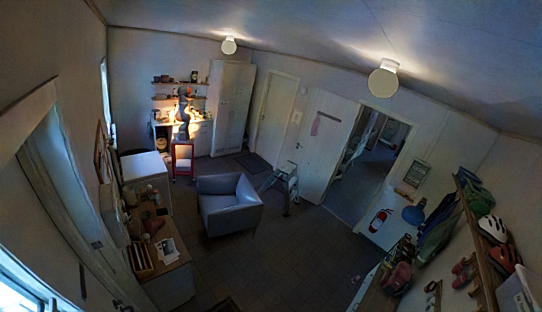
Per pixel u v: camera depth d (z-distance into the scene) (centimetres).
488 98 65.9
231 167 388.3
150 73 274.8
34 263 22.4
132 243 105.0
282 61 346.8
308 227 288.4
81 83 59.8
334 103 271.0
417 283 144.3
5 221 18.1
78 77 54.6
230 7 76.9
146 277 95.4
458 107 150.1
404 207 227.3
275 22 93.4
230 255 212.9
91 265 49.8
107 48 206.0
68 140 36.4
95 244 52.3
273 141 416.5
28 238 23.1
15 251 18.4
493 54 30.1
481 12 20.3
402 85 198.4
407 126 799.9
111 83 234.7
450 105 166.9
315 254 242.8
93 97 91.1
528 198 66.2
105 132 143.4
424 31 40.0
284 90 367.6
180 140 271.0
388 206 249.4
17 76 16.0
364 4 40.1
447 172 185.1
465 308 67.4
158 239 123.5
